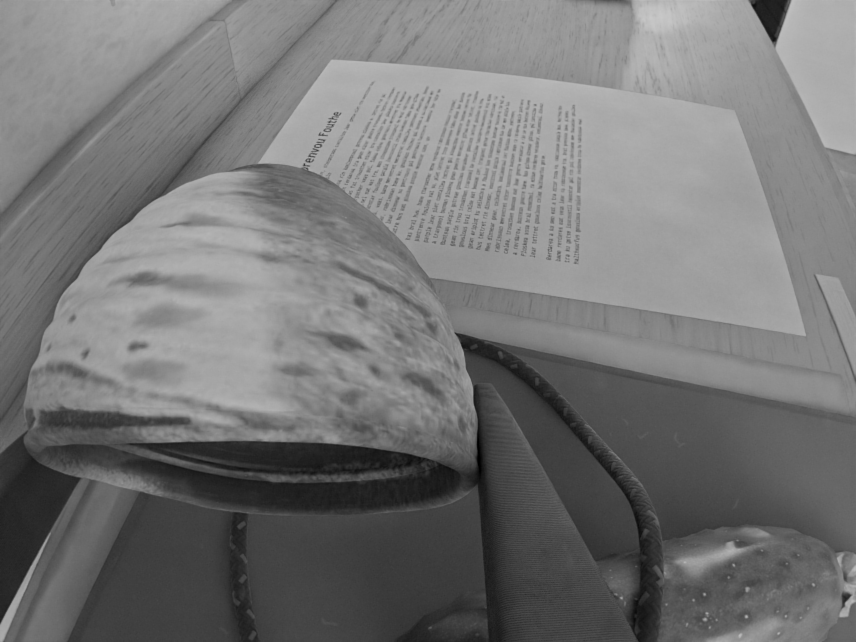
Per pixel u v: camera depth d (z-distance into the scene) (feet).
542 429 0.719
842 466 0.679
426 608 0.581
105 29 0.830
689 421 0.726
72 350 0.257
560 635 0.236
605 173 1.079
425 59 1.371
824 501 0.649
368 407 0.273
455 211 0.998
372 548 0.622
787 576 0.452
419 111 1.208
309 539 0.626
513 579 0.266
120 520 0.640
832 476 0.670
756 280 0.908
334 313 0.282
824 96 6.103
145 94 0.912
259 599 0.581
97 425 0.240
